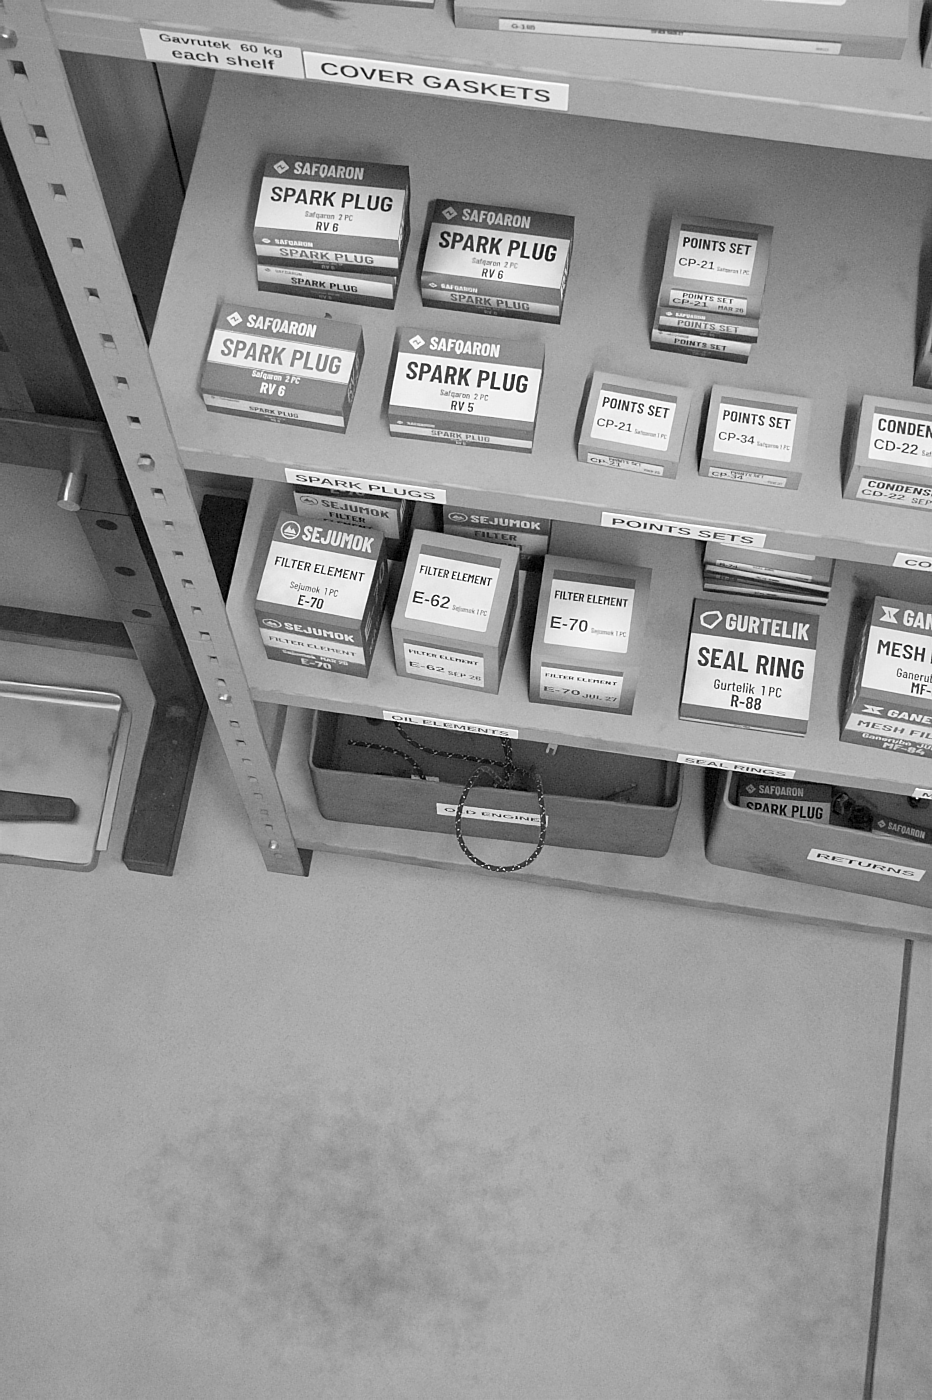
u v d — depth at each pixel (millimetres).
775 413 1353
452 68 969
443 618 1685
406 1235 2166
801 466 1340
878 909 2154
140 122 1804
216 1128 2205
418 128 1462
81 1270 2157
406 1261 2157
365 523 1764
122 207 1933
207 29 972
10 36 985
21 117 1050
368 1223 2170
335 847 2190
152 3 976
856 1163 2185
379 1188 2182
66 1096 2218
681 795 2031
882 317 1407
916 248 1425
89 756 2345
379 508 1731
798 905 2157
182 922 2282
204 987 2257
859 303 1411
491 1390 2113
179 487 1423
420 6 973
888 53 957
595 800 2029
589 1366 2119
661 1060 2224
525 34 968
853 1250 2155
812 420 1381
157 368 1400
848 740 1755
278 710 2364
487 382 1355
